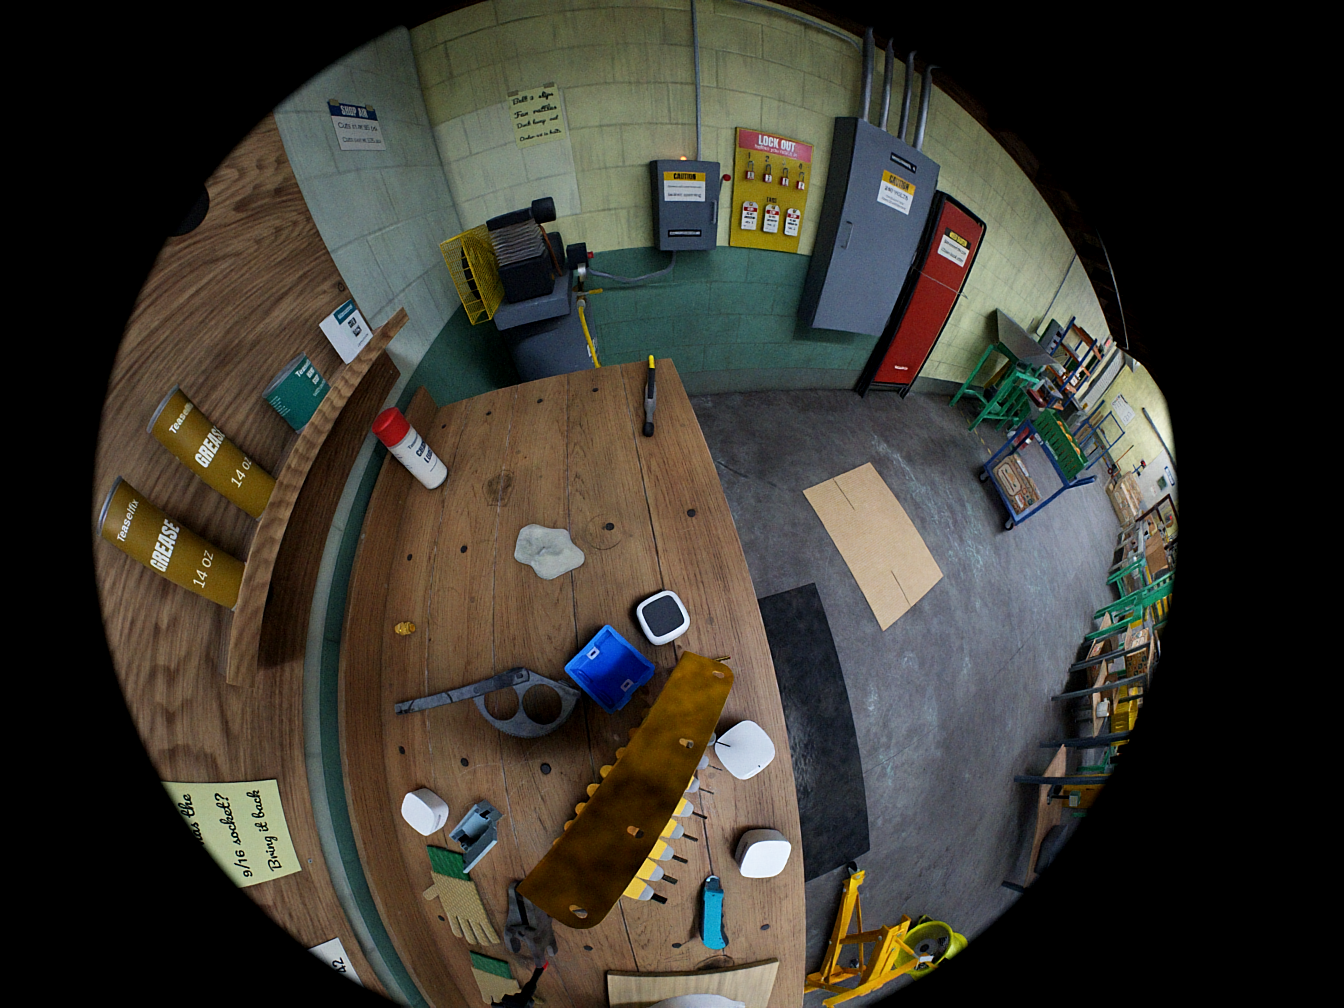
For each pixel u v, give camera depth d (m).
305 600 0.278
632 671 0.388
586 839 0.130
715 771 0.310
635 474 0.552
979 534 1.269
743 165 0.690
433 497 0.565
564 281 0.818
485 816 0.260
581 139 0.581
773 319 1.459
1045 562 1.020
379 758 0.294
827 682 1.054
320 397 0.267
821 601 1.242
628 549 0.481
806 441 1.715
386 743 0.321
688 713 0.225
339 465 0.387
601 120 0.513
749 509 1.509
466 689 0.363
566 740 0.344
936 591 1.160
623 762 0.187
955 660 0.950
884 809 0.670
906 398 1.939
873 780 0.771
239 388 0.158
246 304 0.125
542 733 0.336
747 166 0.692
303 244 0.182
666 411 0.629
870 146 0.388
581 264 0.799
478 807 0.264
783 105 0.385
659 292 1.294
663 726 0.215
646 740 0.204
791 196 0.795
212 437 0.105
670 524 0.498
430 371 0.730
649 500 0.523
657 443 0.585
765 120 0.476
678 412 0.626
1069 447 0.570
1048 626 0.787
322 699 0.259
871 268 0.961
